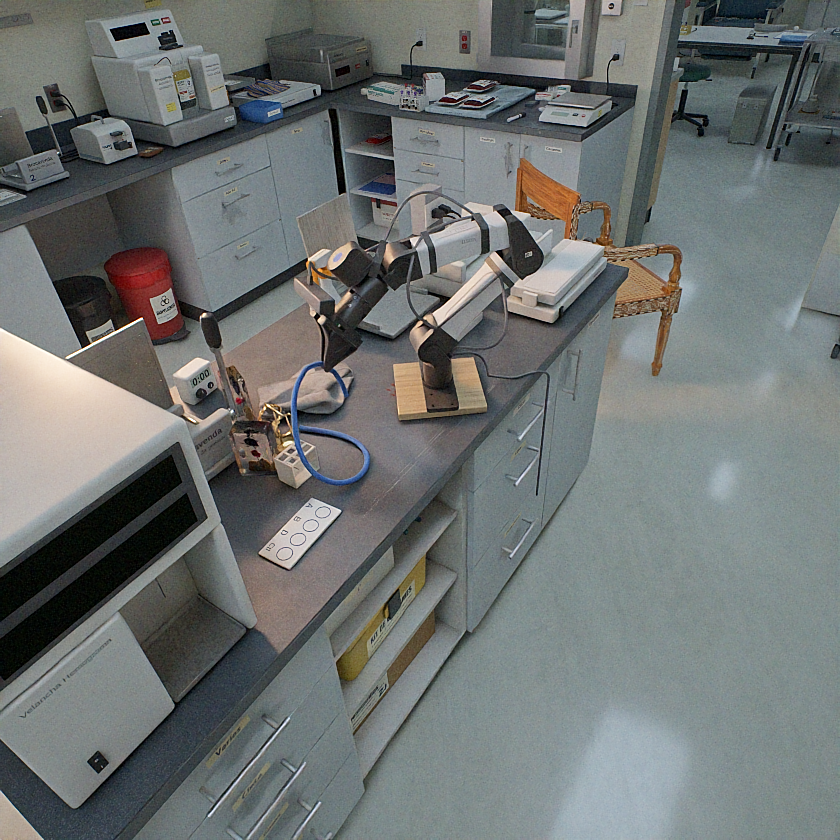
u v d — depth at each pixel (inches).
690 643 75.36
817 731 67.00
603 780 64.32
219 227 127.28
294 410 47.80
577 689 71.70
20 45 111.84
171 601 38.79
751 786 63.27
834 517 88.94
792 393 110.43
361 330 65.38
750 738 66.78
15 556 23.99
